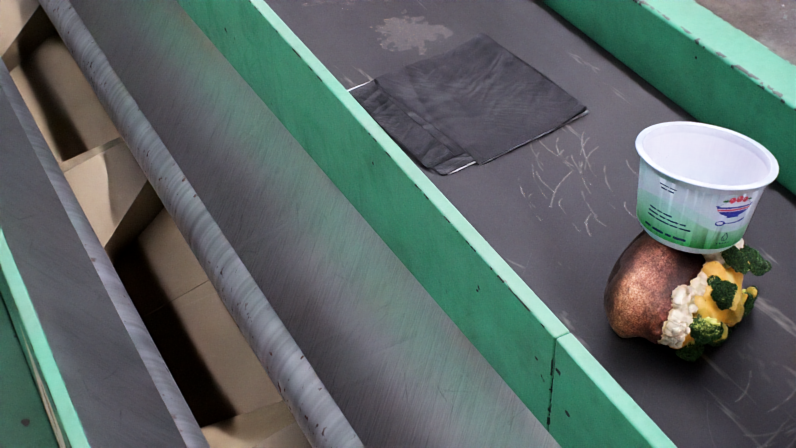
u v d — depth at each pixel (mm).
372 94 1088
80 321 953
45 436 832
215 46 1248
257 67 1130
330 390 924
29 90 1667
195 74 1253
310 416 931
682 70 1059
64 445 719
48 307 938
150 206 1389
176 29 1317
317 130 1024
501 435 802
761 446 761
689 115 1060
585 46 1159
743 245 836
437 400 851
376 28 1196
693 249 785
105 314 994
